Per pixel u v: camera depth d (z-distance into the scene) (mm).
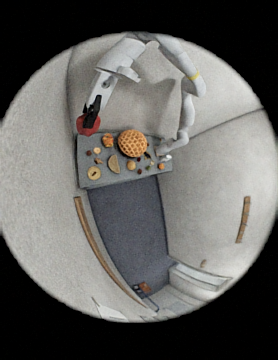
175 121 633
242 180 489
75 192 440
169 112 510
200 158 980
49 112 110
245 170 442
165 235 1810
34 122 64
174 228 1557
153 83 260
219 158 739
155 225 1725
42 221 83
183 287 979
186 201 1280
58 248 92
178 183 1391
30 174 75
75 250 164
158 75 207
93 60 80
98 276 187
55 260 59
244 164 446
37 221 69
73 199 361
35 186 88
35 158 91
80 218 368
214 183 845
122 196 1492
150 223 1674
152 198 1780
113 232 1308
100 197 1317
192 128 765
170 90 303
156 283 1447
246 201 417
